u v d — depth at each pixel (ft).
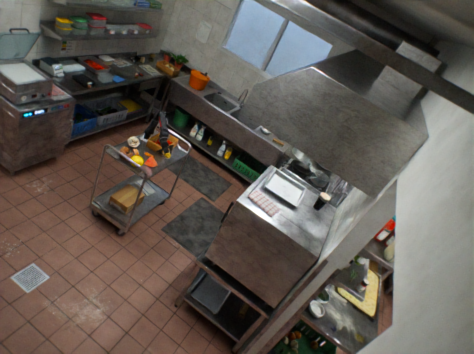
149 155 10.760
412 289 2.944
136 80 14.350
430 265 2.921
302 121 6.333
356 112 5.859
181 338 9.465
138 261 10.827
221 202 15.003
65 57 12.886
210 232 13.204
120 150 10.077
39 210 10.761
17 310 8.286
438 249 2.967
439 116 5.752
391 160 5.887
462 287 2.339
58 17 11.698
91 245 10.563
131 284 10.101
